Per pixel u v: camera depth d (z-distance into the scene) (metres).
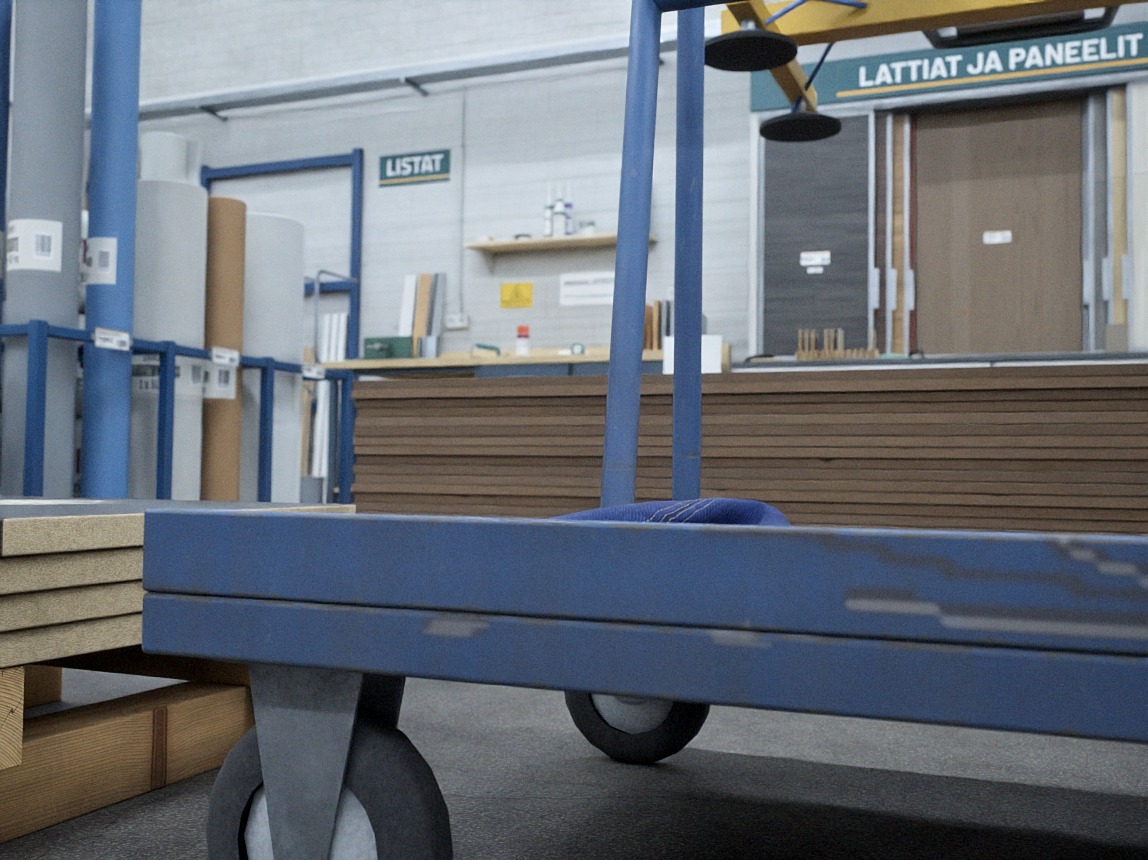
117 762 1.012
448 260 6.843
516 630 0.555
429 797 0.643
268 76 7.398
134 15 2.815
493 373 5.863
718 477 1.956
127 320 2.791
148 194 2.949
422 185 6.932
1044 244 5.554
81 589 0.890
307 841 0.647
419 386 2.181
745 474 1.939
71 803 0.964
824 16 2.483
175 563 0.635
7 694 0.841
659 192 6.356
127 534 0.916
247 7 7.484
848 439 1.875
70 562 0.870
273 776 0.657
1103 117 5.439
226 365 3.048
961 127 5.722
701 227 1.225
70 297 2.622
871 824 0.982
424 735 1.293
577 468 2.055
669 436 1.992
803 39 2.534
